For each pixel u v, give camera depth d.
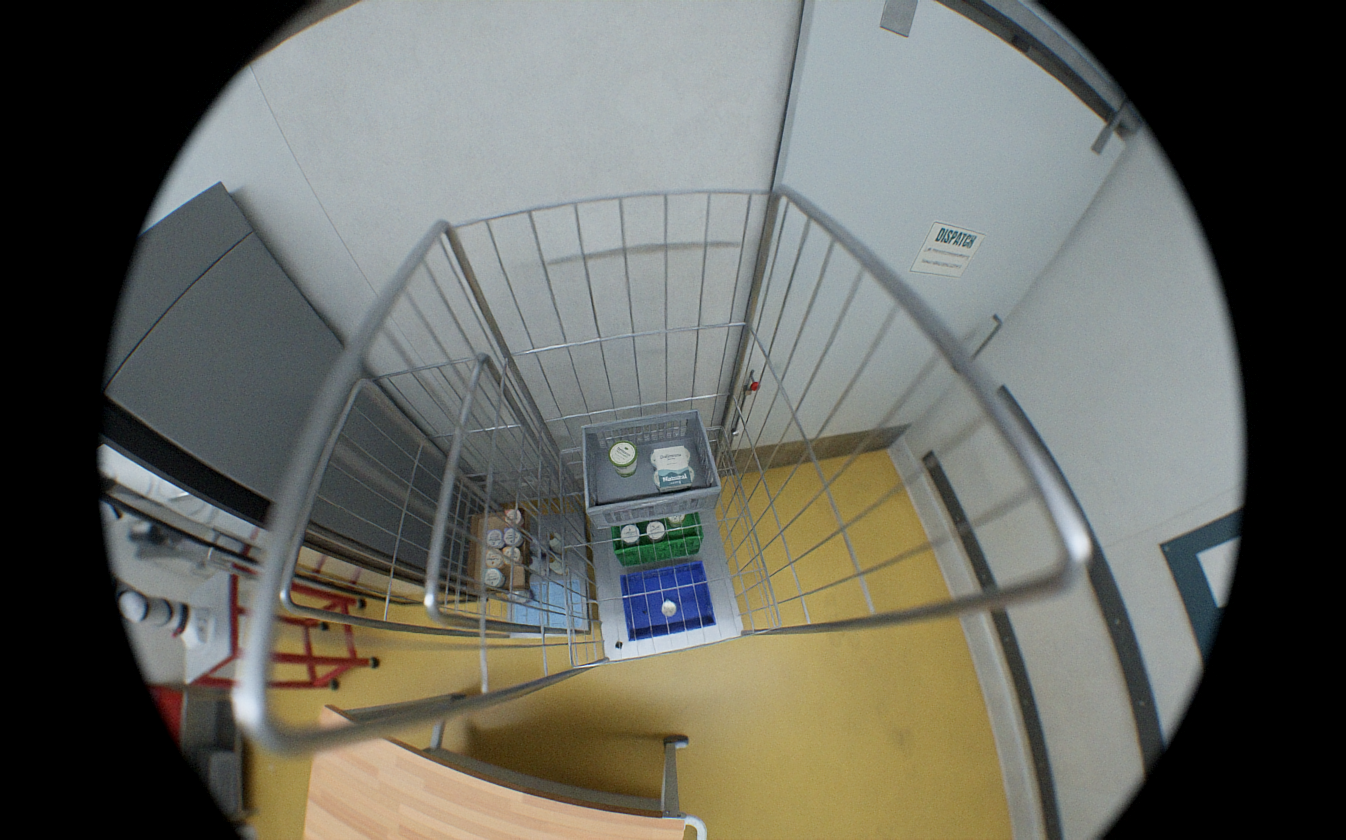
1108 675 0.667
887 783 1.145
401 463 1.068
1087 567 0.842
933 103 0.465
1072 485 0.937
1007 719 1.128
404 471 1.081
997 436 1.326
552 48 0.404
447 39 0.332
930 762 1.168
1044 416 1.051
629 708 1.410
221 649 0.597
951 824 0.954
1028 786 0.872
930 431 1.804
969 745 1.178
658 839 0.553
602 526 1.035
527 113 0.503
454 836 0.506
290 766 0.950
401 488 1.050
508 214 0.510
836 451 2.044
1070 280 0.802
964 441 1.548
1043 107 0.395
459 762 1.027
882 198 0.694
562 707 1.396
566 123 0.541
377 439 0.947
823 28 0.363
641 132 0.587
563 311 0.977
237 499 0.423
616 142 0.598
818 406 1.548
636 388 1.354
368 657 1.410
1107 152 0.426
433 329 0.907
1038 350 1.029
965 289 0.985
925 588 1.690
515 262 0.802
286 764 0.948
